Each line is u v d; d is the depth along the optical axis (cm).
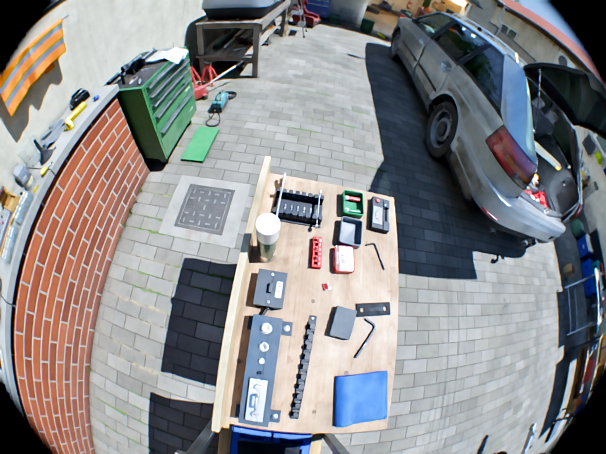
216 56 212.5
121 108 112.3
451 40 170.3
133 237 142.1
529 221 132.9
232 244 151.5
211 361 117.4
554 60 218.8
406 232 174.0
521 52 314.7
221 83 232.1
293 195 73.1
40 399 34.3
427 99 219.3
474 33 138.8
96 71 95.2
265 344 50.4
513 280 169.6
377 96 259.1
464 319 147.2
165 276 135.0
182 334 121.4
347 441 102.7
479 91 134.2
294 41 316.2
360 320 60.9
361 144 210.1
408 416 112.0
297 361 54.1
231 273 143.1
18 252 45.9
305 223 71.3
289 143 197.5
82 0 36.8
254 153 187.6
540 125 147.0
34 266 58.7
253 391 44.9
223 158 181.6
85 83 90.2
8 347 25.2
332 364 54.7
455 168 172.9
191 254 144.3
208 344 121.7
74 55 66.1
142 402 95.0
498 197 131.3
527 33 278.7
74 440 43.3
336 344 57.3
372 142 214.1
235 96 221.7
